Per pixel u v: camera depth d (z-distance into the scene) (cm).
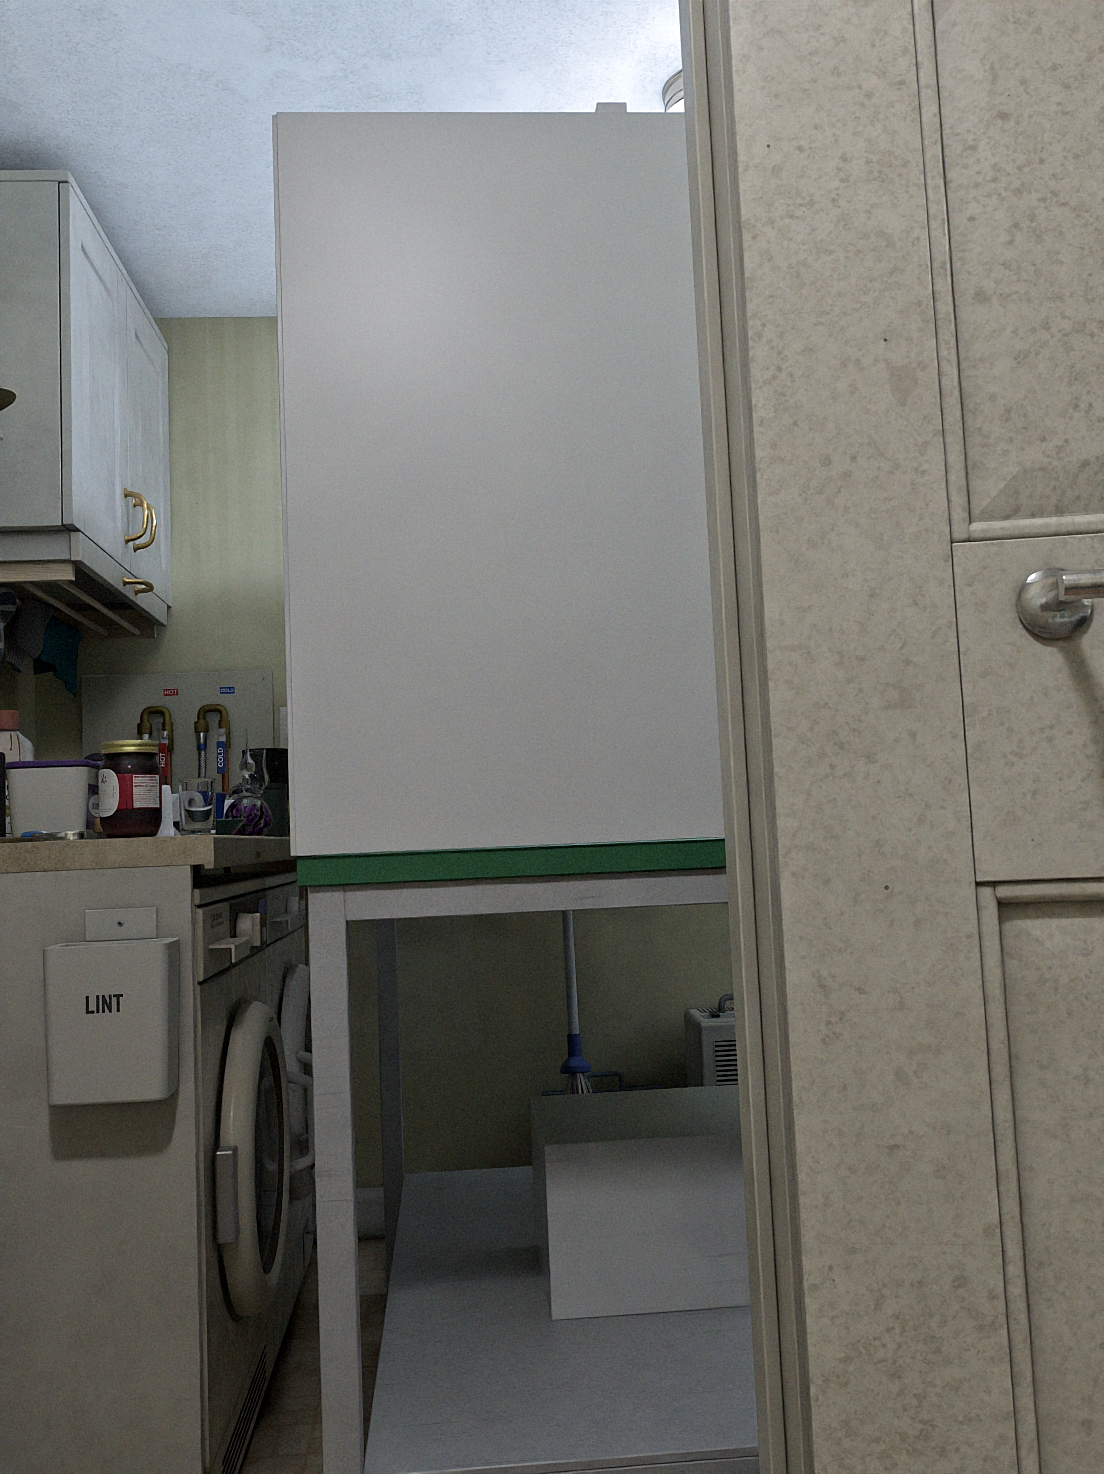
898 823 74.7
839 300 77.7
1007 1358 71.7
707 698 144.0
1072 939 73.8
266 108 224.1
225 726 296.8
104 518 243.9
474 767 141.3
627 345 147.0
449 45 208.6
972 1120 72.9
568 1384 155.9
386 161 146.9
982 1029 73.2
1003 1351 71.7
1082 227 76.9
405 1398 154.0
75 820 193.2
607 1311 177.3
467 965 300.8
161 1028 155.0
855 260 77.8
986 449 76.8
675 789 142.8
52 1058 153.7
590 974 302.8
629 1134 182.7
